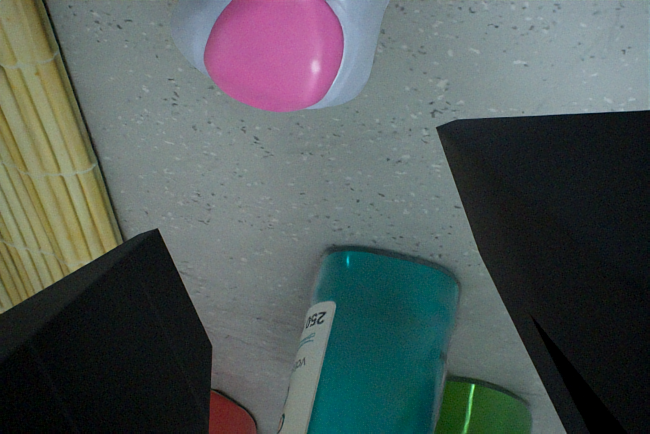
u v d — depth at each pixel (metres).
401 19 0.276
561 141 0.062
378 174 0.333
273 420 0.509
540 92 0.288
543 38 0.272
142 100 0.326
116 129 0.341
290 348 0.443
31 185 0.358
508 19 0.269
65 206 0.366
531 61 0.279
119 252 0.081
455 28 0.275
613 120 0.063
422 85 0.295
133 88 0.322
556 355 0.067
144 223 0.385
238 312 0.426
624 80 0.278
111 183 0.368
